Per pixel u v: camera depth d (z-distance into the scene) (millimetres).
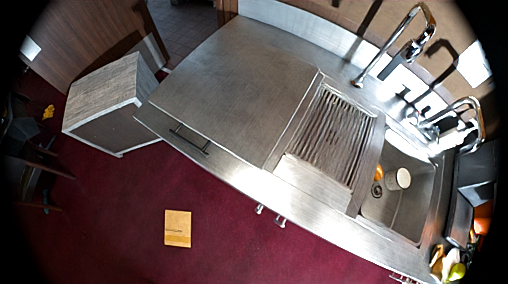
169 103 477
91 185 1230
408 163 553
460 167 408
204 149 439
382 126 494
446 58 310
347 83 542
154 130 463
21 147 764
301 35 598
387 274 1061
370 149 466
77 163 1284
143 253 1092
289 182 430
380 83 556
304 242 1177
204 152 434
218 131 453
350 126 536
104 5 727
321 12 479
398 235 384
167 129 465
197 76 510
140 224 1166
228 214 1231
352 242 382
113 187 1243
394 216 552
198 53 544
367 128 516
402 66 445
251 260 1127
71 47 705
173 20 1951
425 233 379
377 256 366
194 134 462
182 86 497
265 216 1235
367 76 562
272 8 550
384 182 598
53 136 1360
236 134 452
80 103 772
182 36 1824
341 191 425
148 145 1375
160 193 1255
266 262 1125
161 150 1366
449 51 286
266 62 536
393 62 277
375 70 534
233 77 511
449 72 332
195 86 497
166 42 1790
